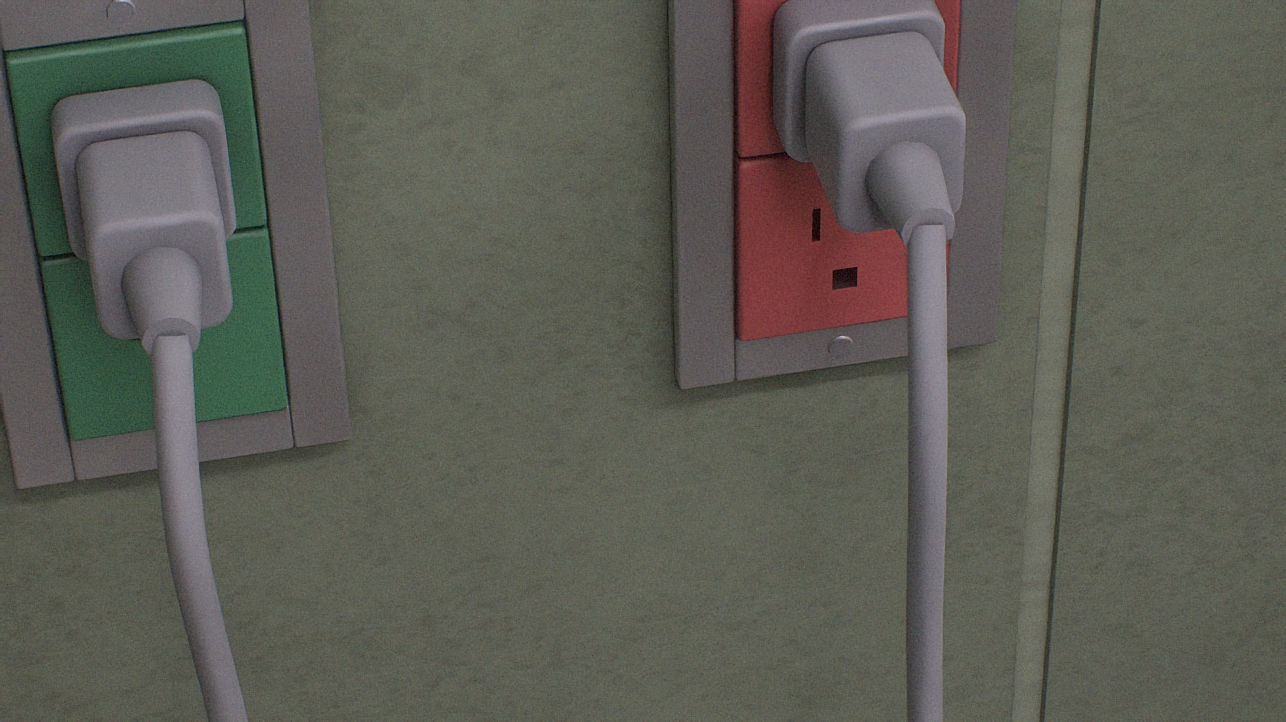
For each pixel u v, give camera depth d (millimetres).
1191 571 800
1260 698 834
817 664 794
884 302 717
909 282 632
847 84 643
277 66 651
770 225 698
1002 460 764
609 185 693
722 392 735
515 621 765
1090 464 771
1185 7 694
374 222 687
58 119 638
